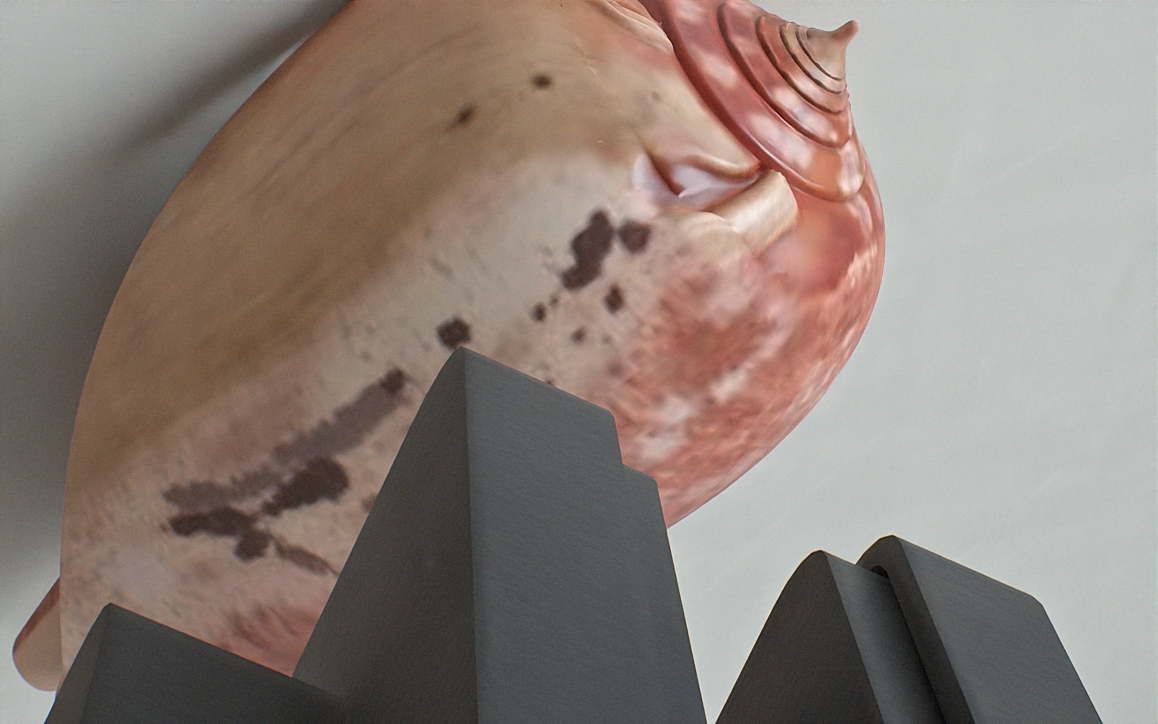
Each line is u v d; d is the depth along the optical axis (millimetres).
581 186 151
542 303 151
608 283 151
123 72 162
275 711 85
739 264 153
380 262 153
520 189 151
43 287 169
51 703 192
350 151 155
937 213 197
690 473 158
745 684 101
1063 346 212
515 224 151
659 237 151
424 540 87
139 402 160
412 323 152
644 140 152
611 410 153
